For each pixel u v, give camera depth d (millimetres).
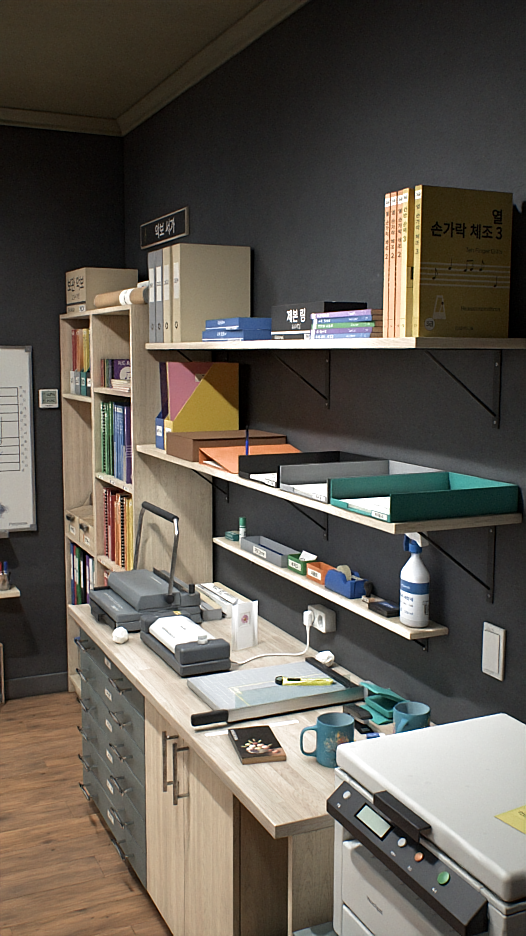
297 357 3015
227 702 2481
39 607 4706
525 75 1984
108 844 3311
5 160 4396
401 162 2422
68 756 4029
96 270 4253
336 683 2625
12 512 4578
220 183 3523
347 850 1821
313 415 2934
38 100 4209
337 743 2138
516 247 2036
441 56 2246
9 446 4536
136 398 3540
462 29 2168
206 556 3733
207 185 3642
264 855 2247
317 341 2275
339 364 2768
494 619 2168
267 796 2010
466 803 1604
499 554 2140
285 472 2407
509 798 1622
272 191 3121
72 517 4496
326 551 2900
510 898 1388
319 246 2844
